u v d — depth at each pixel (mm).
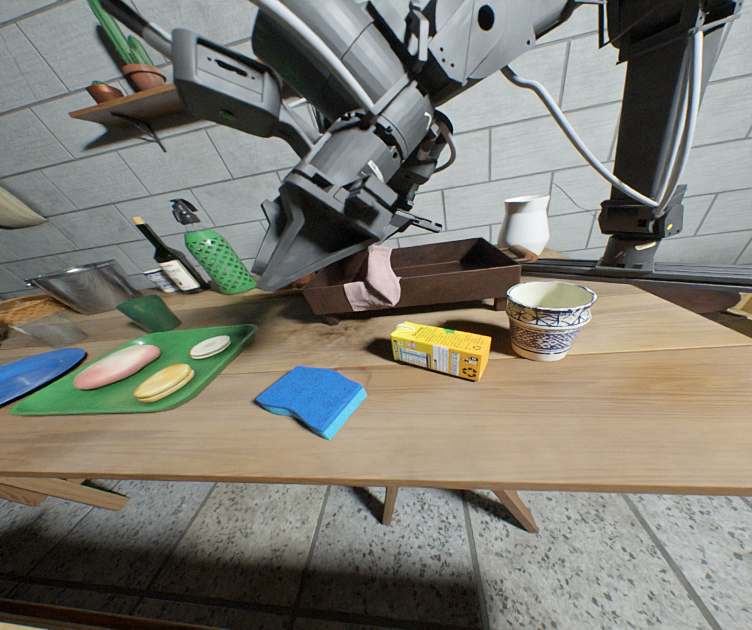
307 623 525
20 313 764
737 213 1009
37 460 265
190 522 739
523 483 177
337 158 158
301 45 133
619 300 370
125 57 765
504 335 336
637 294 378
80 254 1362
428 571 566
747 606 459
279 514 719
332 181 158
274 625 529
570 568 536
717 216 1021
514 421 219
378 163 168
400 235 1167
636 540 559
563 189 997
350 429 239
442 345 260
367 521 672
